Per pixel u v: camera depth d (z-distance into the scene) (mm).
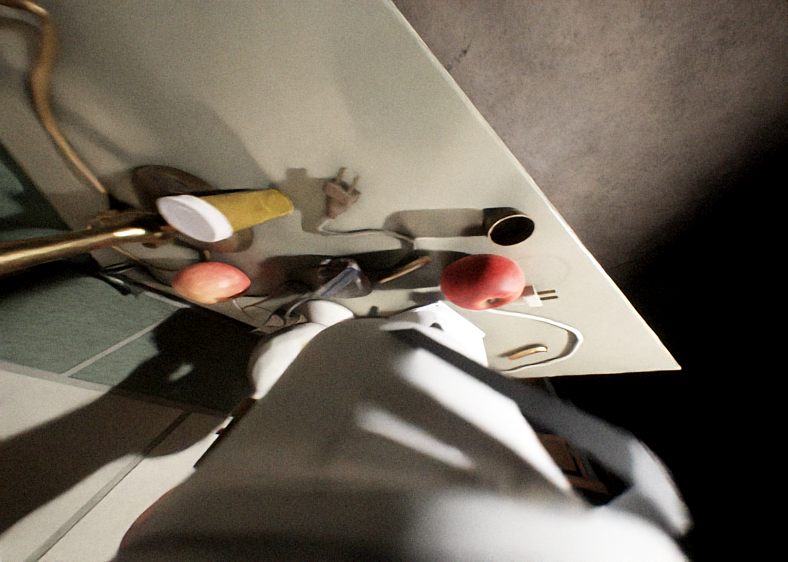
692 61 458
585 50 474
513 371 383
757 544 1621
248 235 222
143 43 119
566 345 285
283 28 103
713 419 2025
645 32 441
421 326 65
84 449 279
